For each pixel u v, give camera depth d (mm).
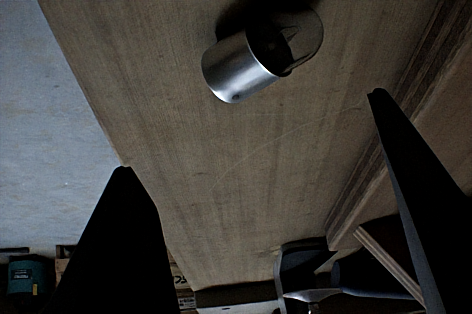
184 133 185
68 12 117
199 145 196
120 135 180
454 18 119
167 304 93
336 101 176
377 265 436
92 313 71
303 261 380
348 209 253
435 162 67
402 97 163
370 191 214
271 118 182
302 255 367
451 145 175
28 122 2028
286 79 159
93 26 124
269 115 180
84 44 130
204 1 121
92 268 76
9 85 1761
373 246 263
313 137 201
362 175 221
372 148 203
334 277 442
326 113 184
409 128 73
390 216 254
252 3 124
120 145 188
